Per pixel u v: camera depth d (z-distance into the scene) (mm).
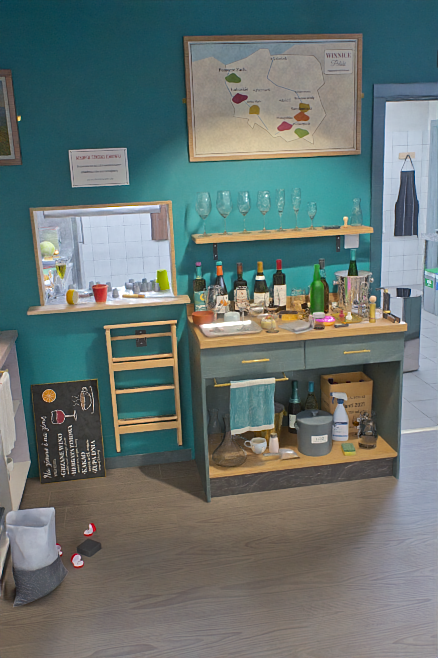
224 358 3212
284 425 3930
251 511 3301
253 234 3435
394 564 2828
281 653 2350
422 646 2354
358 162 3603
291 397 3787
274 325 3305
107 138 3353
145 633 2478
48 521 2742
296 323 3361
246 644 2400
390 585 2693
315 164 3566
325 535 3065
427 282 7151
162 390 3756
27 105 3251
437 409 4494
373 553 2912
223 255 3612
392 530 3083
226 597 2662
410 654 2319
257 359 3242
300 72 3419
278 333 3220
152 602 2651
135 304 3470
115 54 3257
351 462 3537
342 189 3627
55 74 3235
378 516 3206
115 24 3222
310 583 2727
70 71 3243
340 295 3601
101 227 7849
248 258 3640
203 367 3206
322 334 3240
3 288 3460
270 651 2361
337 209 3652
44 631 2512
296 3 3337
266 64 3381
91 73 3261
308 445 3505
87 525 3237
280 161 3530
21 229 3398
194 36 3278
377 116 3542
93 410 3681
